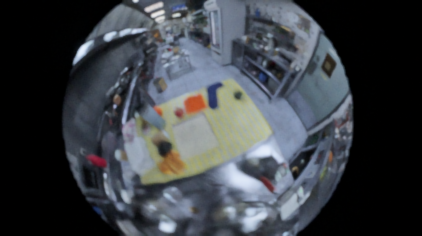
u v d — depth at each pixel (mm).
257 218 124
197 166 432
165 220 171
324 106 605
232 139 484
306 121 1181
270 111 1540
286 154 1104
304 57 644
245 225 115
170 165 401
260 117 523
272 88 1501
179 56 1866
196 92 672
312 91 830
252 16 849
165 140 473
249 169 295
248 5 695
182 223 210
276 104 1604
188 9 2397
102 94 858
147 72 2382
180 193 356
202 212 299
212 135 501
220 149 464
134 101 1021
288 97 1566
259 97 1726
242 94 572
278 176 315
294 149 1104
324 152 294
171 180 400
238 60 2208
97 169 282
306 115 1153
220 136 500
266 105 1615
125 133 570
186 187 379
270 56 1041
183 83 2154
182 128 540
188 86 2070
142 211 162
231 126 521
